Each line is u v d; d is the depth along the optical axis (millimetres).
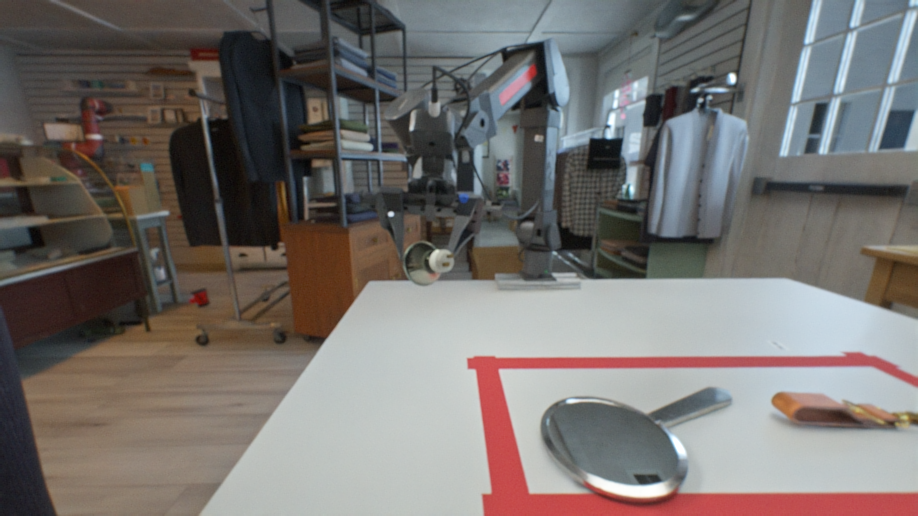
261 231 2067
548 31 3131
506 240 5480
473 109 487
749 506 269
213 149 1952
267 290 2911
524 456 317
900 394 404
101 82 3570
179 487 1196
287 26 3008
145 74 3637
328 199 1983
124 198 2463
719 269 2121
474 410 379
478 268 2549
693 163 1888
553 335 552
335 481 292
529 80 589
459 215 399
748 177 1969
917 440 335
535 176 693
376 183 3974
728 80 1687
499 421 361
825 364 466
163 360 2005
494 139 7416
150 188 2647
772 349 506
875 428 351
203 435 1432
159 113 3660
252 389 1735
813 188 1589
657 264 2198
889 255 974
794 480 292
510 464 308
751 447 327
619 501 274
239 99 1731
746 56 1898
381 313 639
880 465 307
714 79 2121
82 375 1859
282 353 2079
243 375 1855
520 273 796
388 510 267
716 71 2105
